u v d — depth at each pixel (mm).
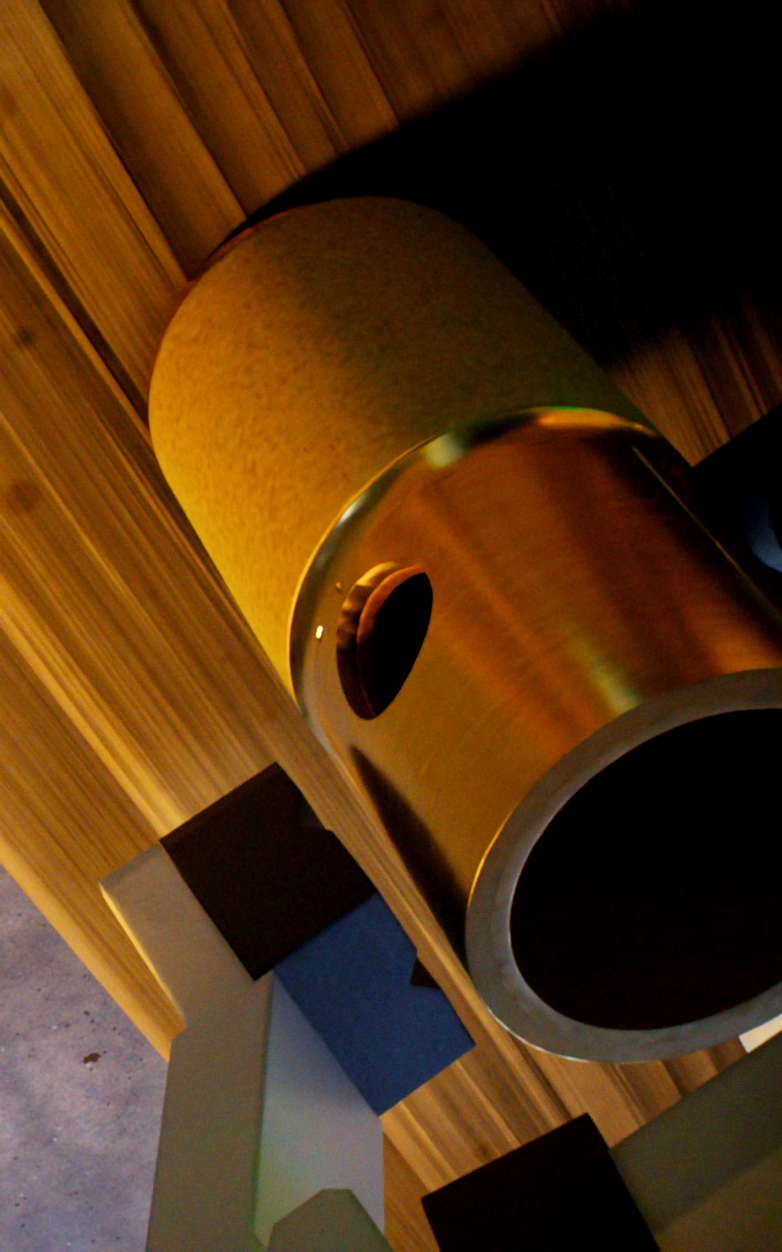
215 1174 139
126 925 156
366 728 149
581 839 160
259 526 163
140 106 175
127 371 188
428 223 177
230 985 148
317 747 214
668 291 195
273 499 162
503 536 144
